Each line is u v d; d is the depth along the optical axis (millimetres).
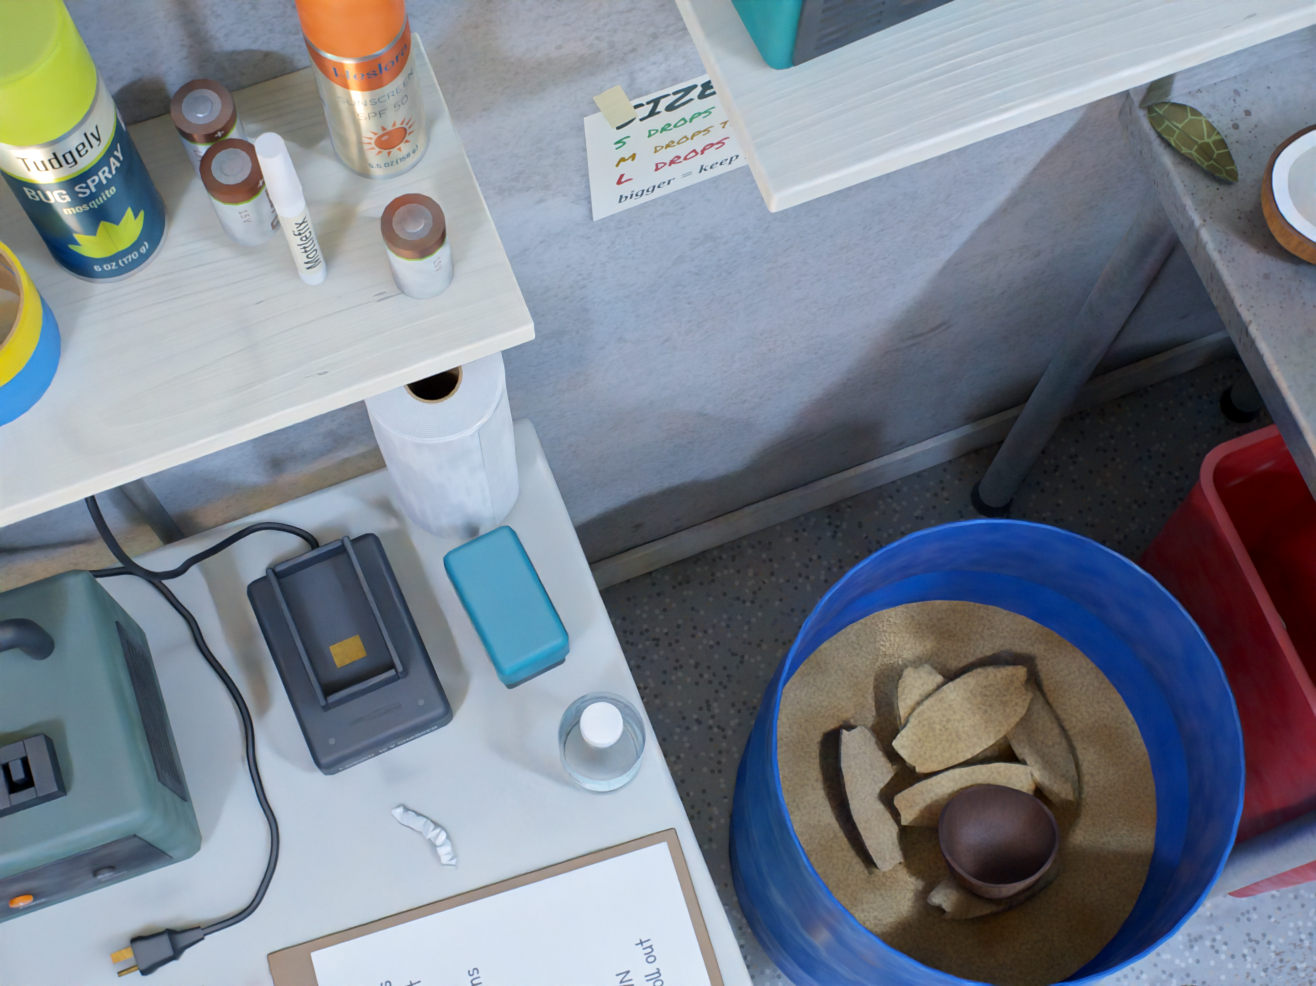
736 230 1492
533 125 1219
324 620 1464
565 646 1438
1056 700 1891
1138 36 964
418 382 1376
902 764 1868
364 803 1467
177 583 1517
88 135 896
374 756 1463
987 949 1816
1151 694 1824
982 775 1824
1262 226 1454
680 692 2252
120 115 945
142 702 1356
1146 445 2359
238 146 979
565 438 1783
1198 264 1474
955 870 1759
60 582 1325
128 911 1438
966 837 1827
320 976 1421
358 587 1472
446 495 1425
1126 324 2139
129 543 1613
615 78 1204
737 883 2121
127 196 962
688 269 1527
